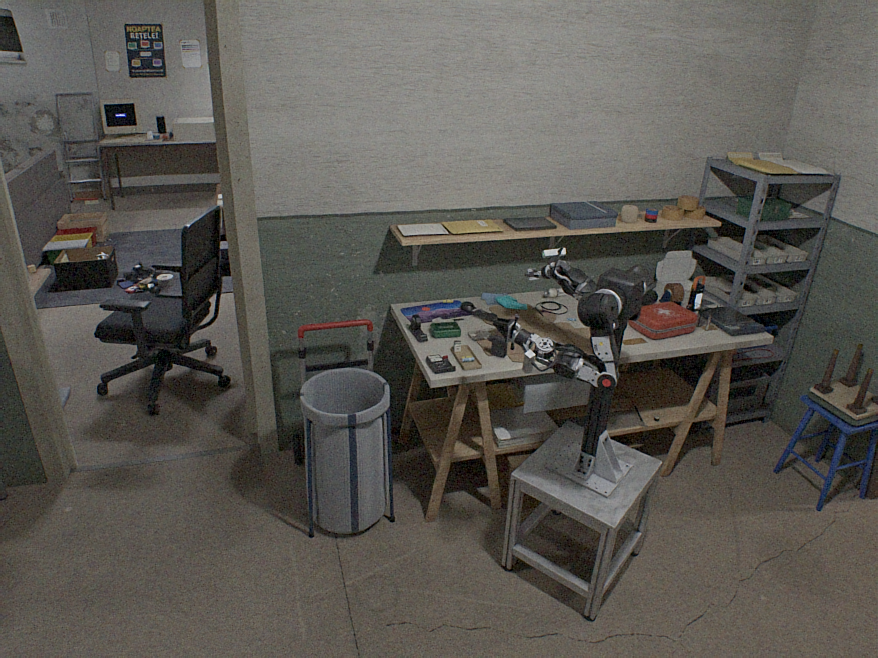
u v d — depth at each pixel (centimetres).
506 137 267.3
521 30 249.7
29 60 638.2
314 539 250.8
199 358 381.6
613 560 228.5
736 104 294.1
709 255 306.4
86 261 461.2
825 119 287.1
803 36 288.9
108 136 682.0
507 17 245.9
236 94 228.6
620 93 274.2
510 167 273.7
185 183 743.9
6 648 199.9
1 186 224.7
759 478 294.9
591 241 303.0
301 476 285.4
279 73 230.3
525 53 254.2
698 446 317.6
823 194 293.5
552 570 223.3
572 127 274.4
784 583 235.3
